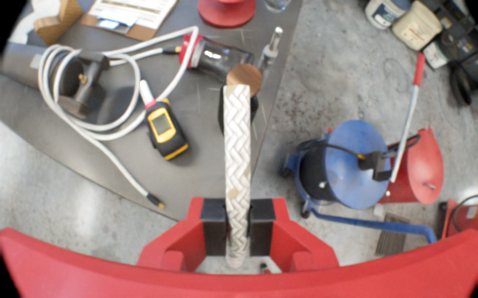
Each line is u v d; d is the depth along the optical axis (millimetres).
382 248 1357
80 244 1106
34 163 1121
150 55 406
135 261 1148
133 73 396
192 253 79
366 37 1589
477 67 1478
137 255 1156
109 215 1167
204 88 409
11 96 346
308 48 1483
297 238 73
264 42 439
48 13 382
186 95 403
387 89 1534
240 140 80
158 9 418
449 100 1673
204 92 408
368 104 1482
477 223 961
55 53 263
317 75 1457
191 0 436
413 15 1346
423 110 1573
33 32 376
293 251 75
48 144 352
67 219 1116
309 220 1309
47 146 351
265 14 451
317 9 1561
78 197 1150
